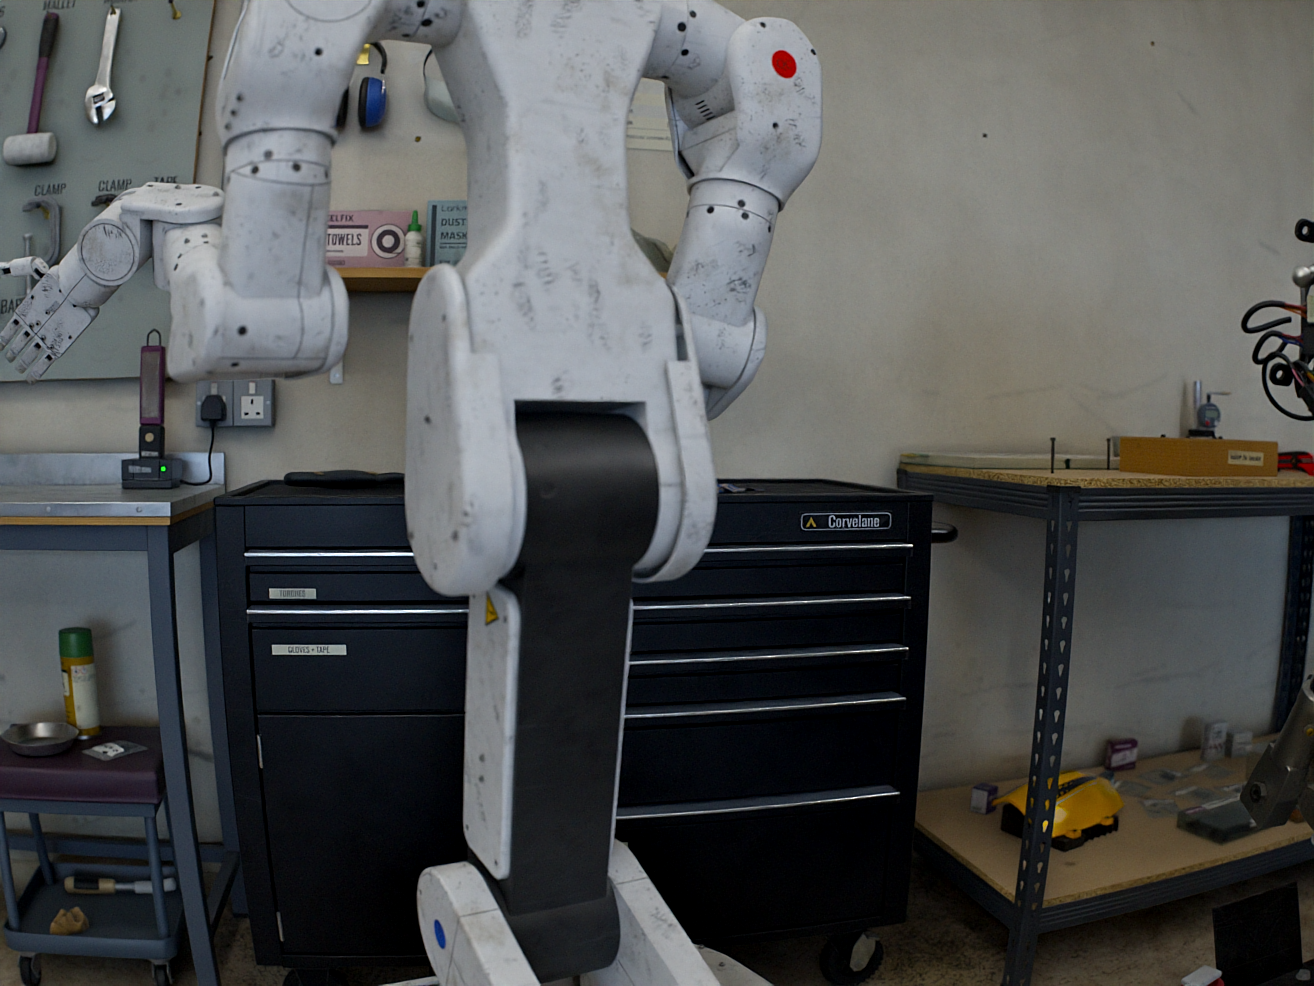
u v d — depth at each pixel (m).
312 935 1.476
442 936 0.919
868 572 1.634
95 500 1.437
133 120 1.768
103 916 1.627
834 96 2.105
